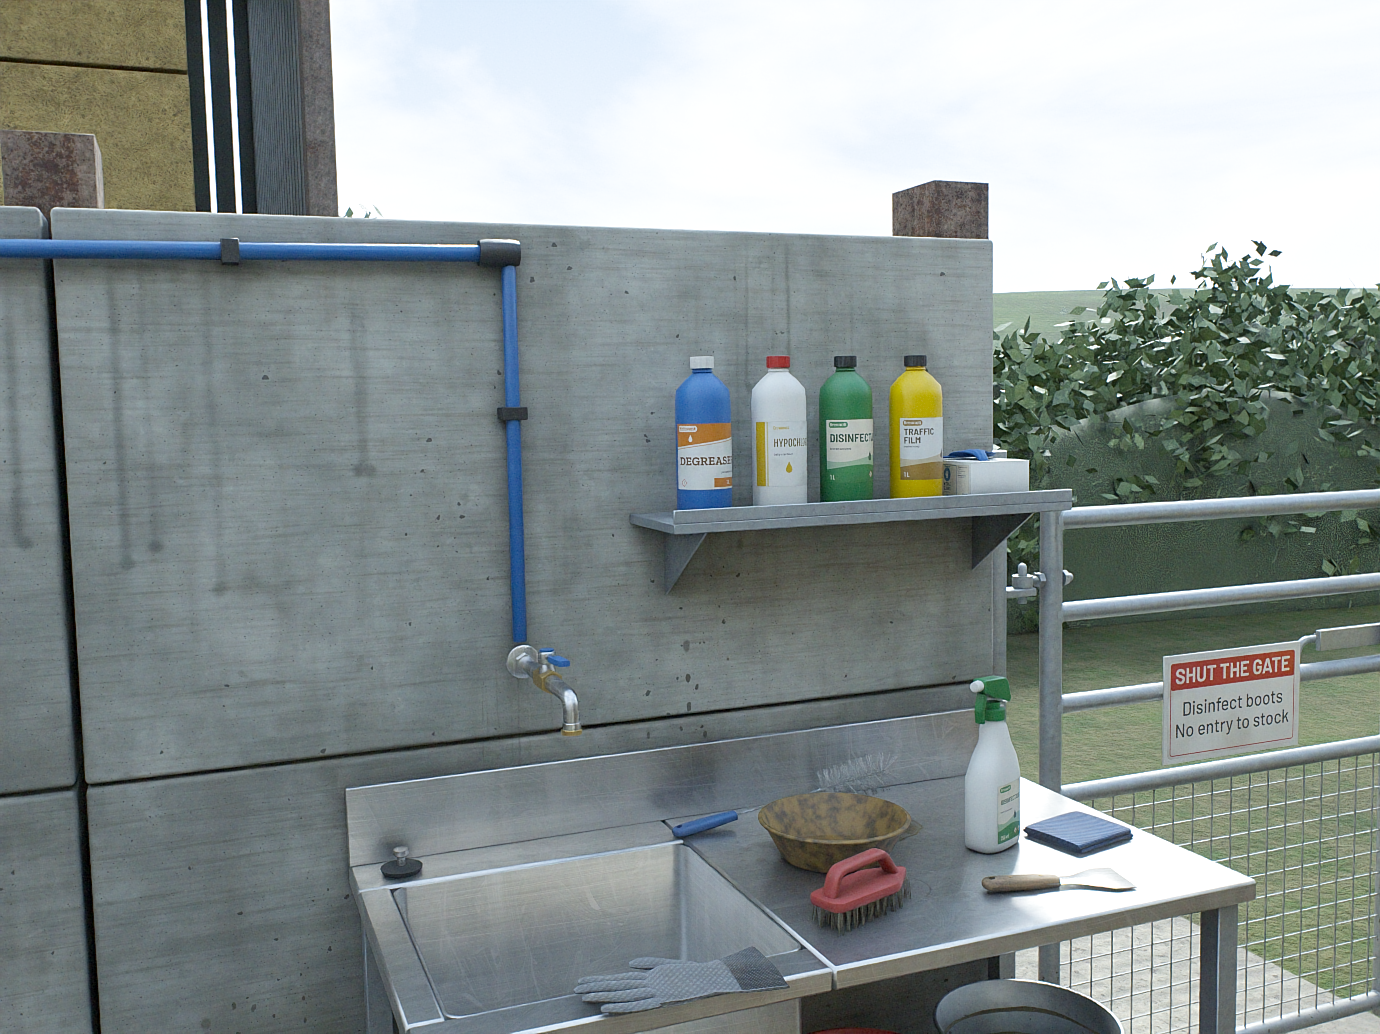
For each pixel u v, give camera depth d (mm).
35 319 1669
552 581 1956
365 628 1855
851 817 1945
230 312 1755
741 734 2100
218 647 1781
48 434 1685
